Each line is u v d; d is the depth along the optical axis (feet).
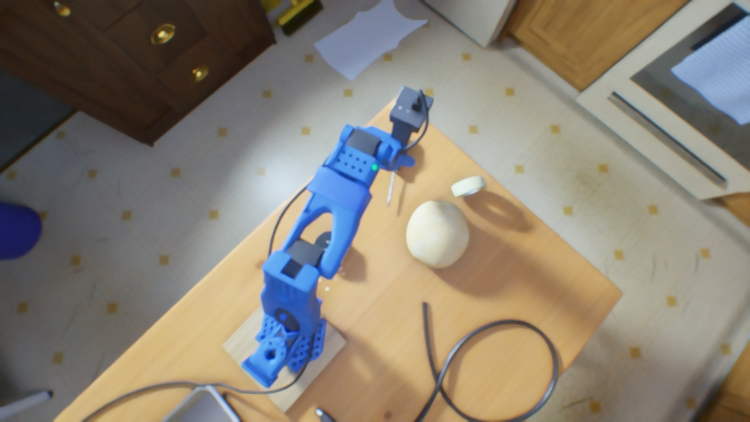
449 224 1.519
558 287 1.640
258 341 1.498
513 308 1.616
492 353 1.568
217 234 4.582
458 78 5.158
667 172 4.614
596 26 3.950
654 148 4.491
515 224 1.714
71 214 4.644
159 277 4.443
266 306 1.109
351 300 1.625
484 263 1.667
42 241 4.552
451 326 1.597
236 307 1.616
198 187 4.741
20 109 5.037
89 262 4.486
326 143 4.901
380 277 1.651
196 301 1.622
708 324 4.303
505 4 4.253
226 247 4.540
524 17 4.596
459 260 1.671
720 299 4.378
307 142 4.905
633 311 4.343
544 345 1.576
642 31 3.607
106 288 4.406
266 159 4.842
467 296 1.630
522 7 4.503
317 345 1.522
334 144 4.897
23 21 2.704
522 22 4.681
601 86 4.406
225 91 5.104
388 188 1.759
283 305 1.016
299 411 1.509
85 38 3.136
